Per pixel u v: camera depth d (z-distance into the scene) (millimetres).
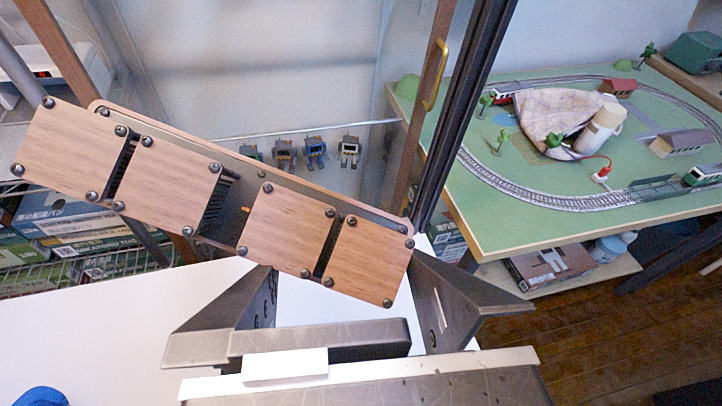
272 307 169
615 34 1081
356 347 95
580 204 717
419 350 501
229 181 221
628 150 849
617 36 1090
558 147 819
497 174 761
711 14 1119
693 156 849
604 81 1002
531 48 1041
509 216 688
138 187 168
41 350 472
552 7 951
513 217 687
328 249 238
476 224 670
